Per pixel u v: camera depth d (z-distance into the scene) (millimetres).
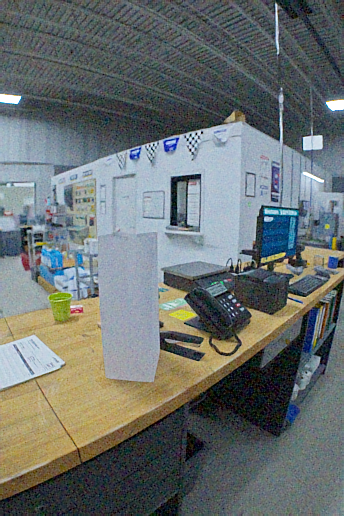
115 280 544
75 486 416
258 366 950
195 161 3541
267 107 8088
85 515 443
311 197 4965
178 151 3749
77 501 423
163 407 526
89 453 407
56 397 515
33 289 4270
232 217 3238
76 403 503
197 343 687
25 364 612
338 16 3154
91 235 6147
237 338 785
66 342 760
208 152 3352
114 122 9244
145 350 572
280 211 1424
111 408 498
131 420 468
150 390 563
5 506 315
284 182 3946
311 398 1737
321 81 5668
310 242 4173
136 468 531
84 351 717
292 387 1320
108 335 572
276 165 3677
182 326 902
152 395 546
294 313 1002
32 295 3966
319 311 1497
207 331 851
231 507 980
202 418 1621
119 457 487
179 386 580
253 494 1040
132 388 568
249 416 1565
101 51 4951
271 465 1207
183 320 952
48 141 7745
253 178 3260
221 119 9831
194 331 864
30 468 331
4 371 569
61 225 7226
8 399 484
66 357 678
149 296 546
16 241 7321
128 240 526
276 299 984
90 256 2750
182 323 926
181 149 3699
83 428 436
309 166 4697
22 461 341
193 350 730
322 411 1584
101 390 554
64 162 8283
